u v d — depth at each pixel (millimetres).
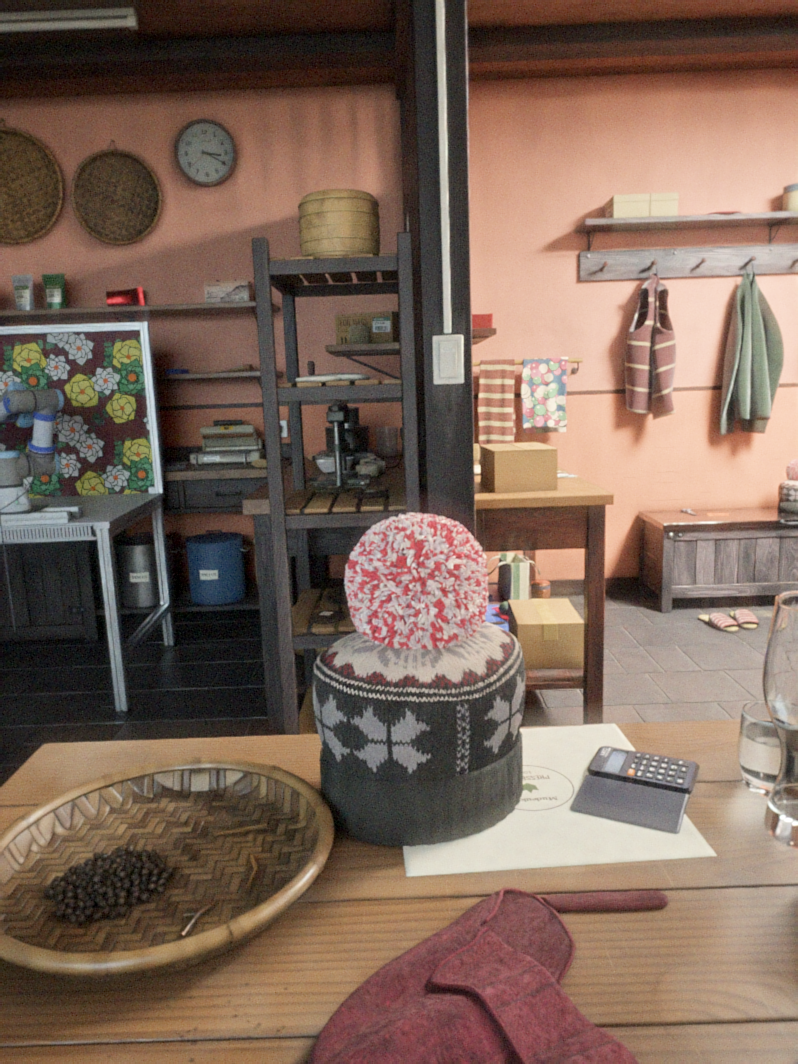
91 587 3646
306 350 3961
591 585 2419
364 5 2958
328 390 1908
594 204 3834
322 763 685
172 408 4014
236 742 857
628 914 558
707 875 599
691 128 3770
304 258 1880
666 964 509
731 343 3854
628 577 4174
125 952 494
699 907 563
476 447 3489
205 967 522
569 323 3939
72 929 558
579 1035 428
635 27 3180
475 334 2570
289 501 2144
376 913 569
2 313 3635
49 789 769
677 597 3813
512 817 688
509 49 3225
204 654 3460
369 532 677
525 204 3833
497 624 3087
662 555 3778
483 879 604
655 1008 474
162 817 702
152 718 2794
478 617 664
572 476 2765
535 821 680
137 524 4126
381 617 651
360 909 574
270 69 3336
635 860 620
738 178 3813
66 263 3880
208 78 3588
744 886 586
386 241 3864
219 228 3851
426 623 635
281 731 2647
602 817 681
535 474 2442
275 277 2038
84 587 3645
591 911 563
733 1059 437
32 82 3559
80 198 3815
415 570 631
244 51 3193
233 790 740
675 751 799
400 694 624
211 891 595
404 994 473
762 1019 464
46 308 3920
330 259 1851
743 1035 453
